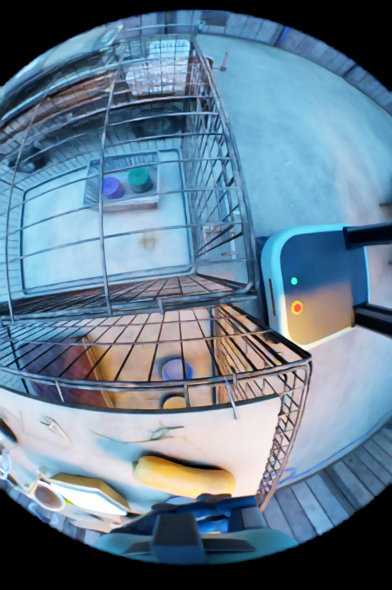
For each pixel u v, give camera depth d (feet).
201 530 0.197
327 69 2.889
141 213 3.034
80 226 2.970
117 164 2.670
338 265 2.487
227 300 0.743
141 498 0.695
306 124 3.122
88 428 0.633
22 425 0.596
